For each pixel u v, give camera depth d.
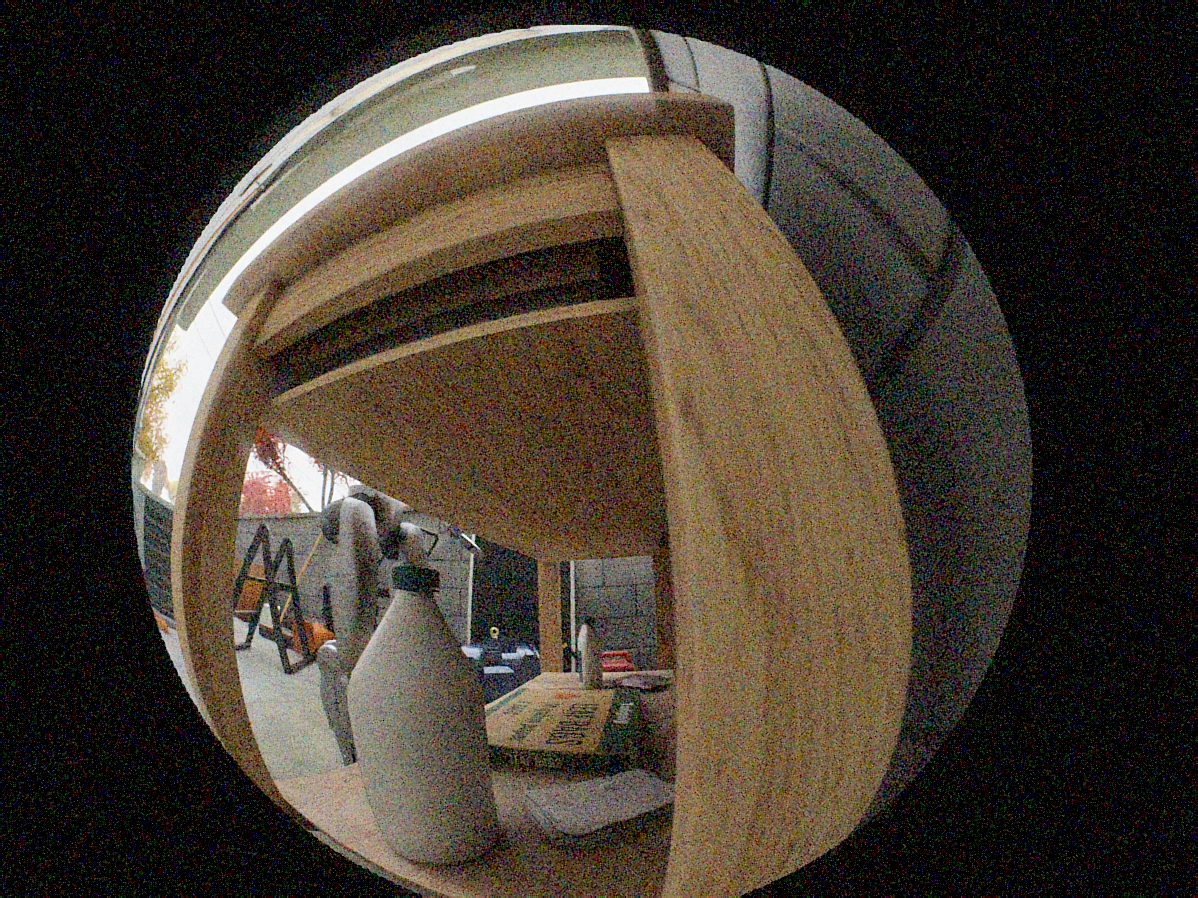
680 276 0.115
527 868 0.162
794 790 0.055
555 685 1.000
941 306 0.083
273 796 0.095
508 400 0.294
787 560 0.079
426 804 0.169
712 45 0.080
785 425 0.091
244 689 0.723
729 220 0.124
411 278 0.212
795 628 0.073
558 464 0.432
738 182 0.136
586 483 0.502
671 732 0.539
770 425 0.092
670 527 0.141
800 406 0.092
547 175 0.207
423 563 0.850
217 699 0.120
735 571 0.081
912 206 0.064
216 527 0.191
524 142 0.184
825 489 0.083
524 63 1.586
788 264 0.110
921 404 0.115
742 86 0.132
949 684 0.067
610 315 0.206
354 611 0.561
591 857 0.186
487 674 1.511
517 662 1.677
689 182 0.140
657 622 1.218
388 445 0.360
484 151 0.187
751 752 0.064
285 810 0.090
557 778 0.379
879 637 0.066
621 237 0.282
